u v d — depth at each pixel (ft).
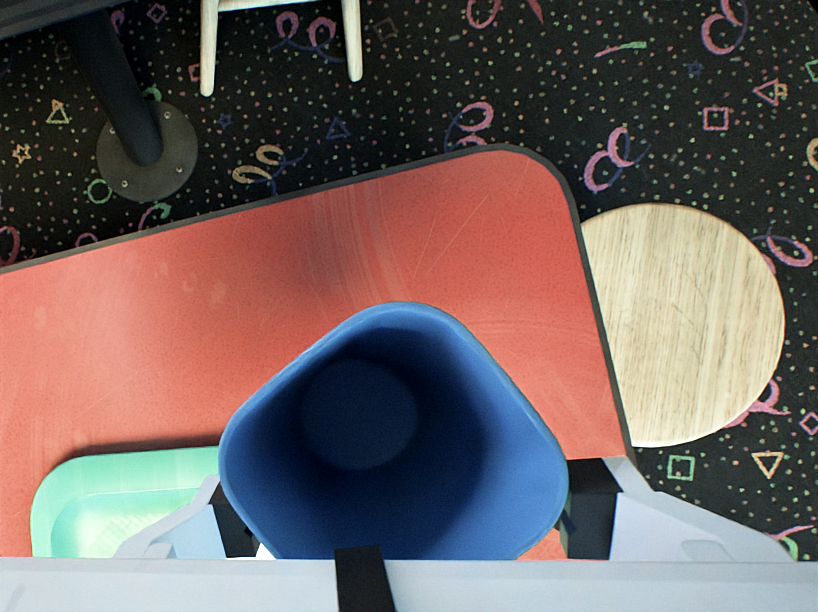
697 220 2.022
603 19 3.420
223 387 1.235
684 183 3.385
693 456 3.397
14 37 3.793
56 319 1.270
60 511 1.206
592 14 3.426
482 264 1.178
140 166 3.685
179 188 3.691
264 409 0.476
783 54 3.316
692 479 3.399
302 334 1.217
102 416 1.262
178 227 1.239
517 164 1.169
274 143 3.627
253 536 0.462
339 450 0.704
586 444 1.161
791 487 3.344
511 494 0.425
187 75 3.678
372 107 3.563
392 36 3.546
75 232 3.763
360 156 3.574
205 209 3.675
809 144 3.310
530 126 3.470
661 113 3.394
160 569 0.336
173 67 3.687
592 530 0.374
